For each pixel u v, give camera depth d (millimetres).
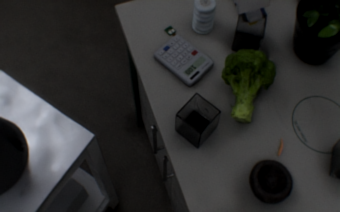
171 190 1390
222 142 931
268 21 1131
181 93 1000
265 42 1090
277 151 920
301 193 866
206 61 1026
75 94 1868
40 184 981
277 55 1067
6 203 953
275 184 839
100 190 1418
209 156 912
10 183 965
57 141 1044
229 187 874
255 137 938
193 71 1010
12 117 1080
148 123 1508
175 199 1350
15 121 1074
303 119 964
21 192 969
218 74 1032
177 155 913
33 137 1049
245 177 886
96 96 1863
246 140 934
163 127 950
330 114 972
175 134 941
